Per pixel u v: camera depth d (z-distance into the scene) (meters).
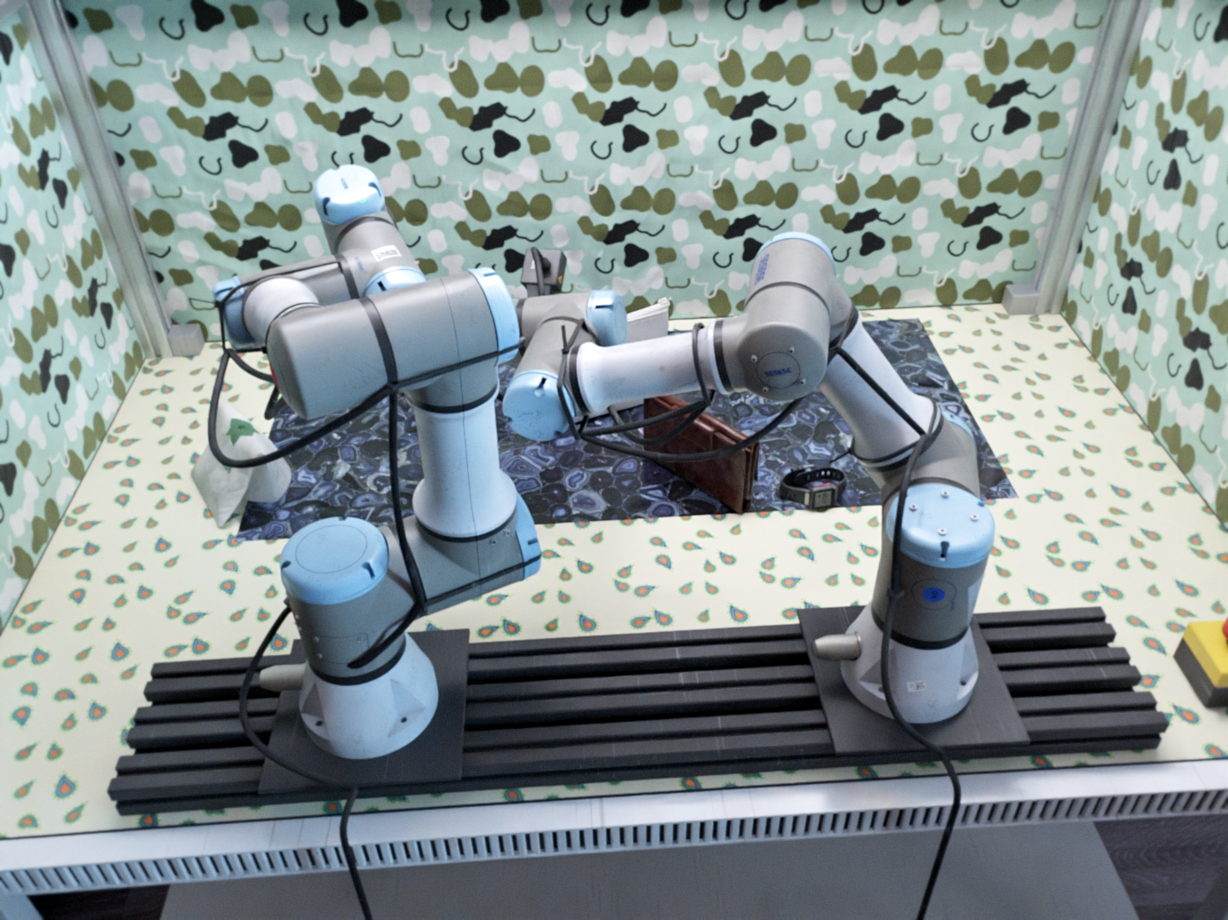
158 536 1.278
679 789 0.990
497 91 1.405
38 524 1.248
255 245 1.523
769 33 1.380
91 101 1.368
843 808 0.975
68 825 0.974
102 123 1.394
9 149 1.233
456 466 0.852
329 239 1.003
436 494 0.881
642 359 0.884
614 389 0.898
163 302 1.564
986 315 1.640
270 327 0.749
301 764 0.965
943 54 1.412
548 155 1.465
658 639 1.081
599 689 1.034
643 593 1.188
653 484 1.336
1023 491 1.313
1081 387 1.485
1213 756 1.009
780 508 1.296
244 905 1.524
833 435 1.408
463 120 1.427
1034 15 1.389
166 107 1.393
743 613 1.162
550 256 1.146
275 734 0.991
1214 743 1.021
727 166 1.492
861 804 0.978
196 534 1.280
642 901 1.515
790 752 0.983
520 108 1.421
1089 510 1.284
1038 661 1.050
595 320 0.980
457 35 1.357
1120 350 1.465
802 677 1.041
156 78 1.369
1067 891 1.518
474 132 1.438
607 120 1.439
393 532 0.916
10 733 1.056
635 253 1.569
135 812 0.976
